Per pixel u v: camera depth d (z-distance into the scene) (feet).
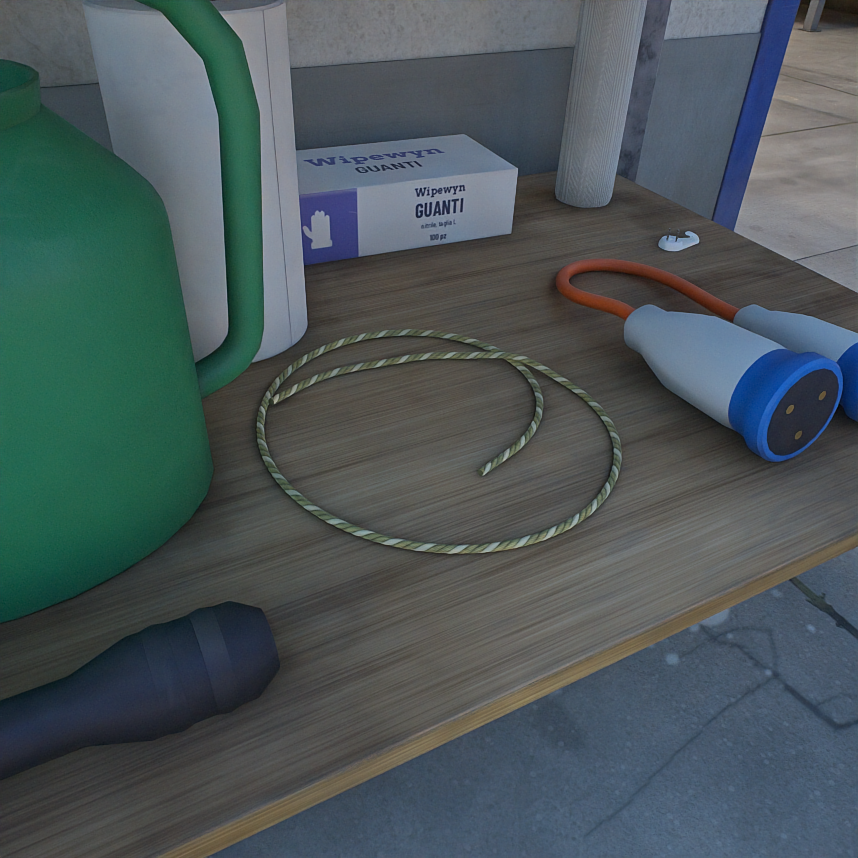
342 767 1.022
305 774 1.012
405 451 1.563
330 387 1.739
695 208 3.627
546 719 1.937
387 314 2.020
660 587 1.294
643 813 1.755
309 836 1.688
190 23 1.068
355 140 2.645
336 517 1.381
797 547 1.381
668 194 3.493
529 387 1.767
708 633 2.171
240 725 1.065
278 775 1.010
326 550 1.336
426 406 1.692
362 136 2.649
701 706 1.982
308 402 1.689
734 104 3.378
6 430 1.015
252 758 1.027
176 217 1.570
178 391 1.251
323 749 1.041
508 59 2.747
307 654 1.162
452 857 1.664
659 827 1.731
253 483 1.469
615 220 2.601
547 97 2.910
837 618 2.230
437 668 1.151
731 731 1.928
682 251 2.413
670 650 2.120
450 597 1.261
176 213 1.564
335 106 2.547
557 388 1.767
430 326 1.977
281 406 1.673
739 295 2.181
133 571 1.282
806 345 1.716
